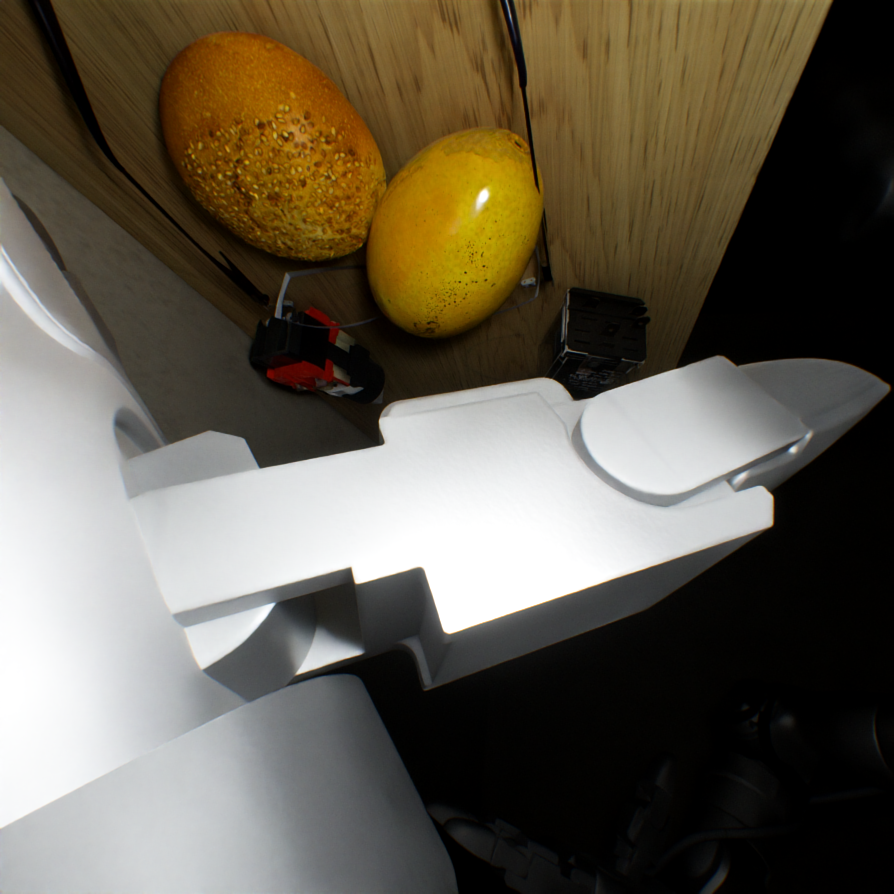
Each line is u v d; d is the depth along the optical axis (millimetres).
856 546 1155
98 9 132
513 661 1260
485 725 1204
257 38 127
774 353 1369
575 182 169
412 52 134
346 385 279
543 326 258
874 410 1250
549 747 1171
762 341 1390
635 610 59
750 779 381
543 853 297
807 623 1126
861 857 967
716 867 338
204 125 133
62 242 195
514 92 141
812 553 1173
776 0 114
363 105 150
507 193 134
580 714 1179
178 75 130
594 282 219
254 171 139
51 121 168
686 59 128
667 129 147
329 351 267
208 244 223
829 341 1341
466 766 991
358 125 144
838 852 978
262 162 137
